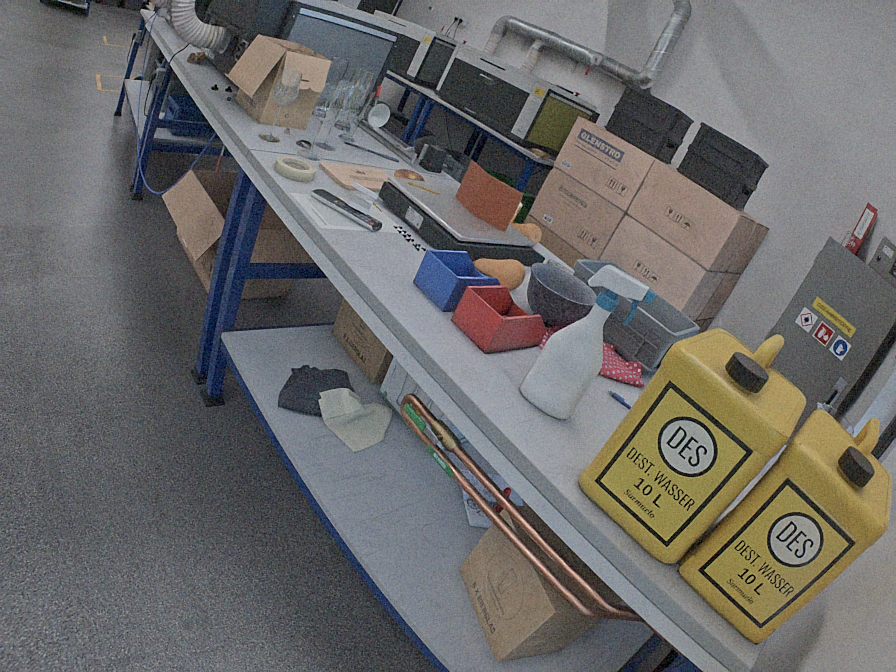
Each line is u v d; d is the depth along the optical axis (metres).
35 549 0.865
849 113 2.790
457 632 1.029
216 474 1.411
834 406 2.562
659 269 2.932
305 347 1.645
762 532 0.588
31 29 4.046
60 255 1.728
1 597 0.773
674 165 3.665
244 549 1.250
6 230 1.630
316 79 1.545
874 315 2.397
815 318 2.633
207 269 2.093
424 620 1.023
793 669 0.569
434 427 0.931
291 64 1.457
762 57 3.142
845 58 2.735
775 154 3.182
